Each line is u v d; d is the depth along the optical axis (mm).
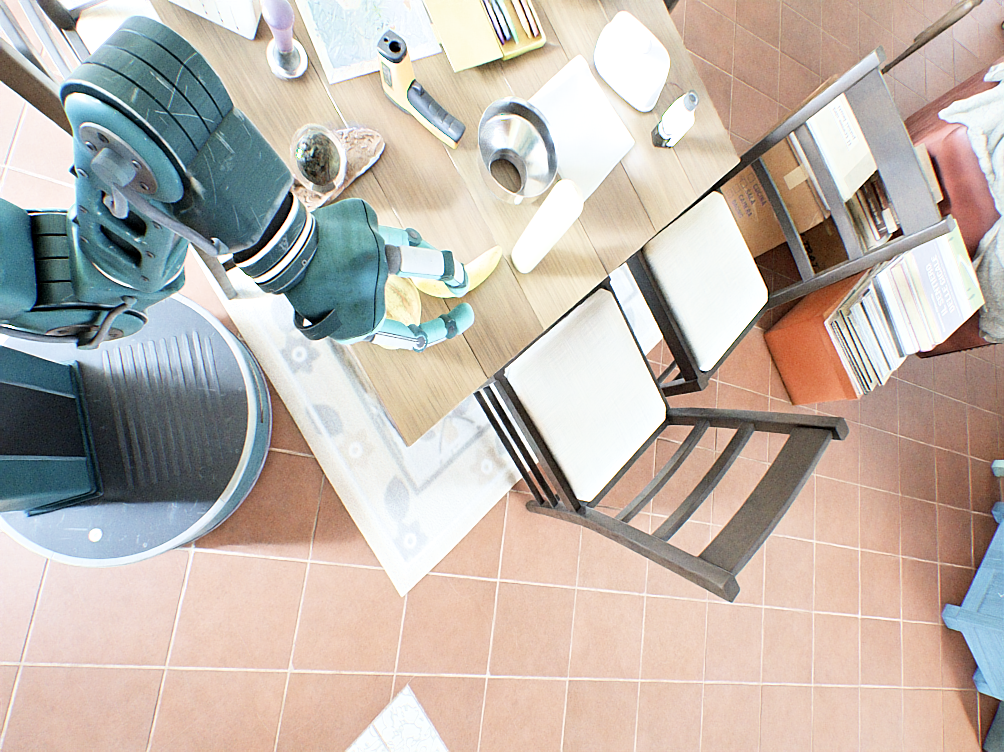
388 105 774
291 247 314
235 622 1245
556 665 1552
